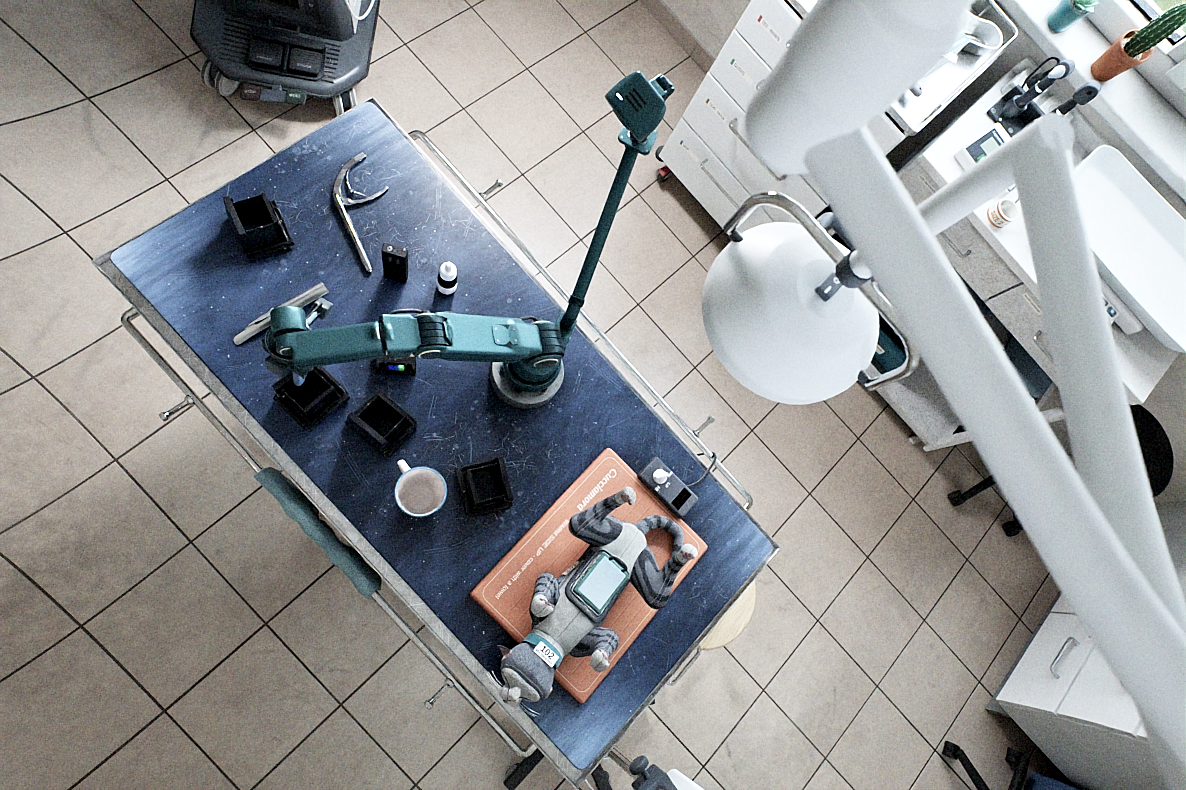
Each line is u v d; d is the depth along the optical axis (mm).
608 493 1395
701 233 2518
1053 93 1860
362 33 2145
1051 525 290
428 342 1033
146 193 2018
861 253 311
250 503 1913
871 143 301
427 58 2368
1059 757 2255
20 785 1671
